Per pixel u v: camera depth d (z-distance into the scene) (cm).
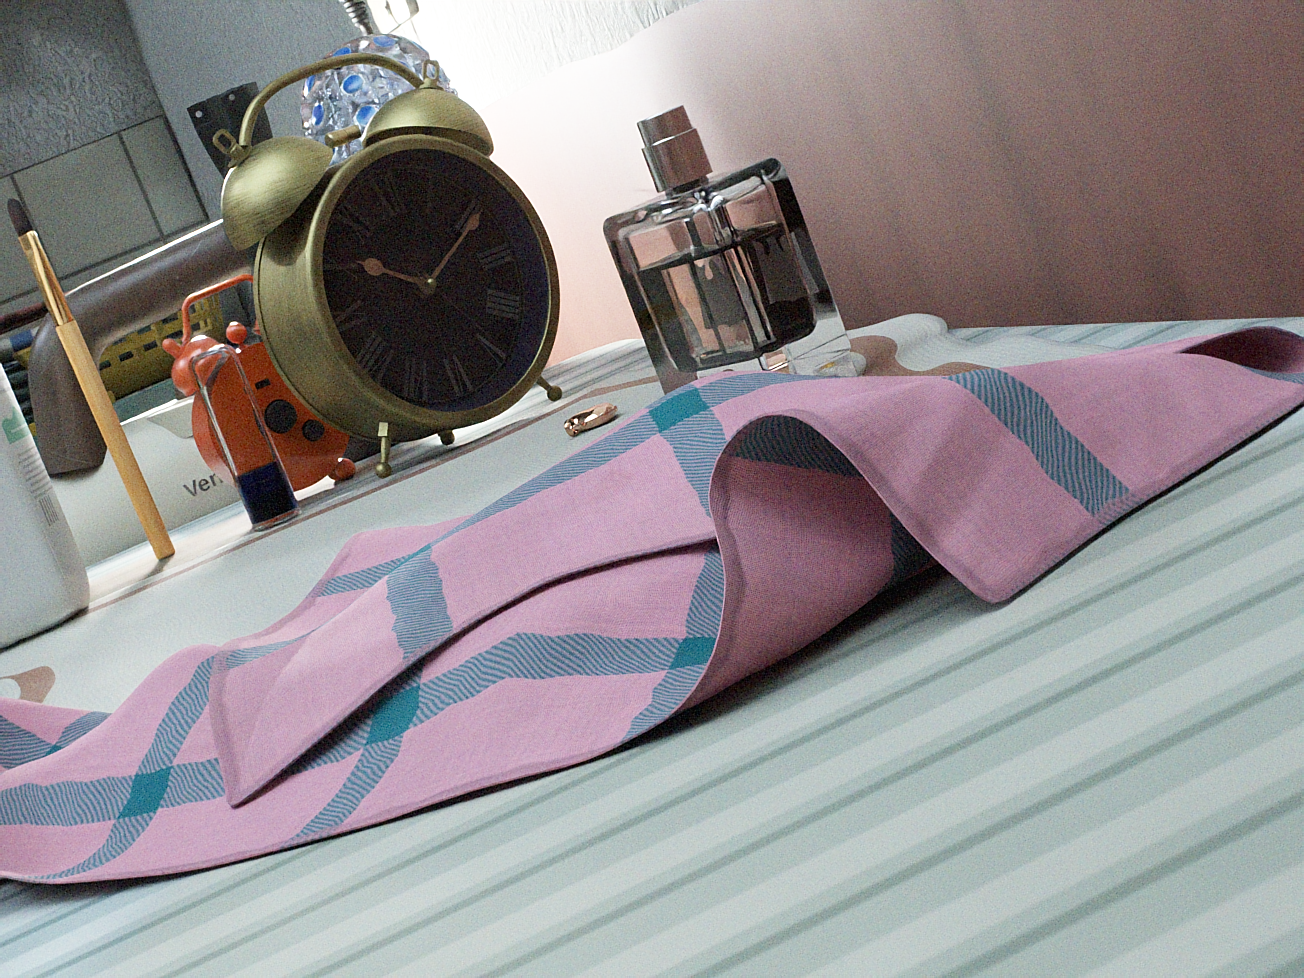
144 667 77.1
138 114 255.7
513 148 134.1
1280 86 62.9
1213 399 49.9
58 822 55.8
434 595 54.1
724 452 46.9
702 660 48.7
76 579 95.6
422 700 51.0
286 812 50.5
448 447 102.7
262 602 80.7
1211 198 68.3
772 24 92.6
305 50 175.7
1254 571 40.7
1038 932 29.9
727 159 103.3
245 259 120.8
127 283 119.4
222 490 118.2
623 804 42.1
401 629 53.1
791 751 41.2
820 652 46.7
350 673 52.8
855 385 56.7
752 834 37.8
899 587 49.2
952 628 44.7
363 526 88.7
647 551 51.8
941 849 33.9
